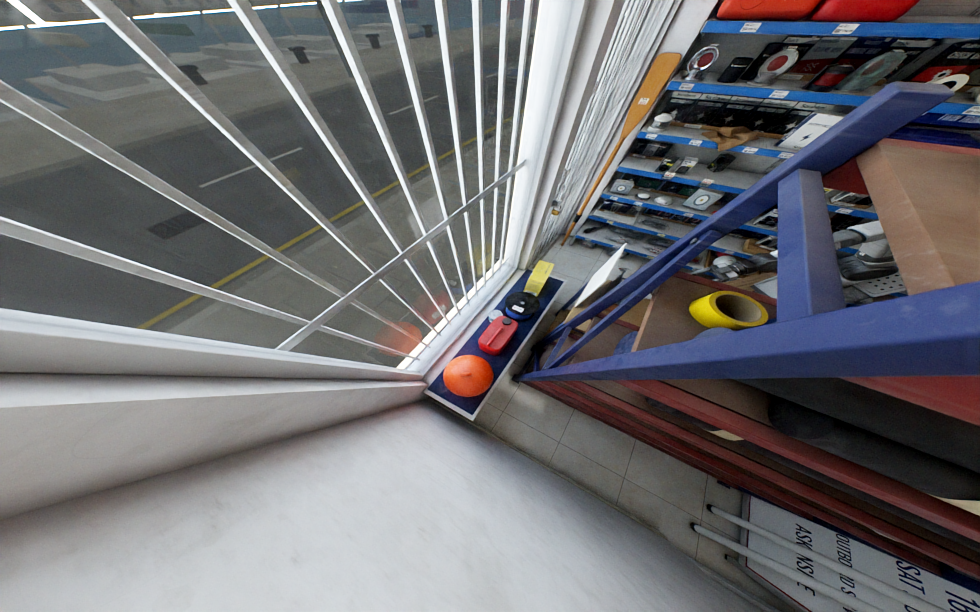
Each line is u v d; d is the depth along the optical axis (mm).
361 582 306
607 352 813
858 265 941
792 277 201
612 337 846
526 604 402
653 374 312
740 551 1083
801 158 283
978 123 998
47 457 211
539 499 897
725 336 215
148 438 272
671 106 1493
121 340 251
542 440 1590
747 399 384
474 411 1336
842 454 304
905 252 169
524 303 1551
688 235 452
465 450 1017
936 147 242
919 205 185
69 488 238
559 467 1500
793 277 200
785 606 1151
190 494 306
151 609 203
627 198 1974
